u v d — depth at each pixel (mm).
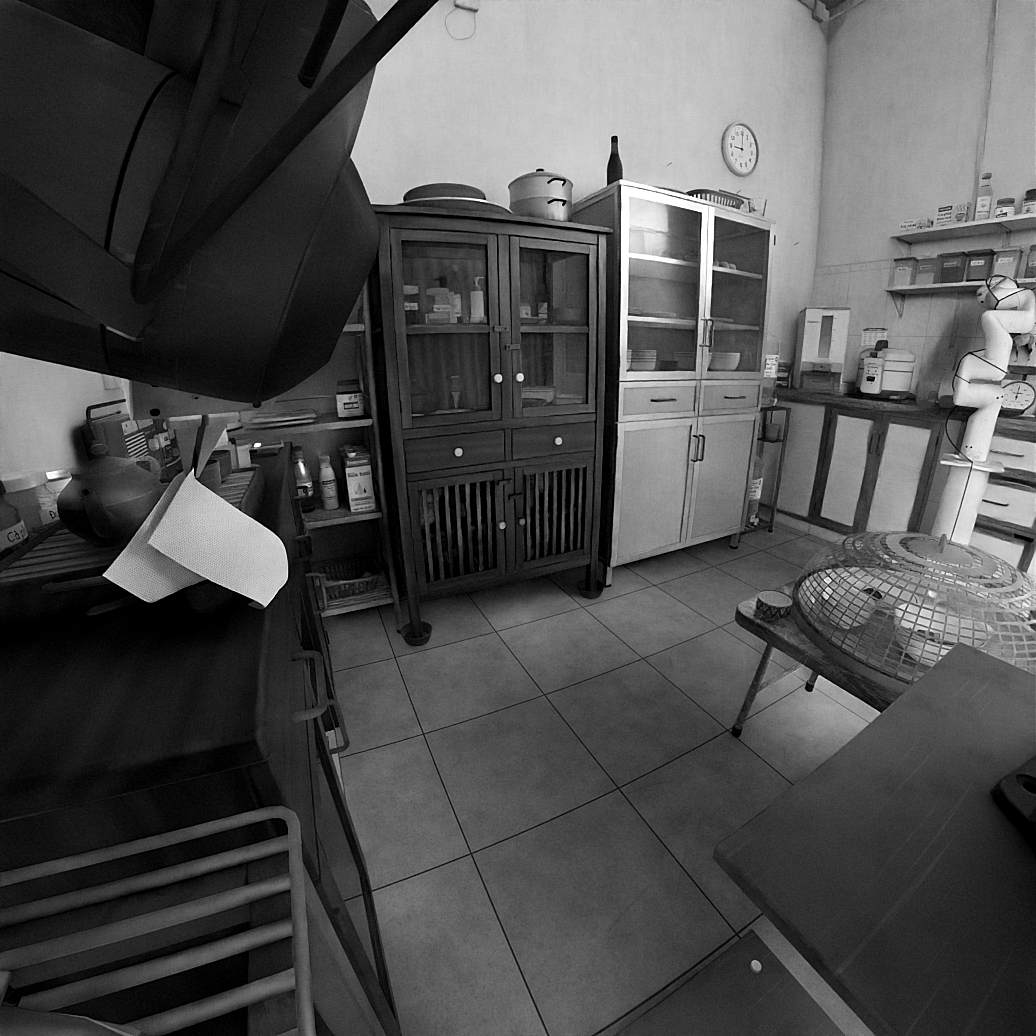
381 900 799
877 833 196
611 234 1607
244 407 295
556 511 1783
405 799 1037
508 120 1670
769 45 2047
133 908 172
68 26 80
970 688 283
